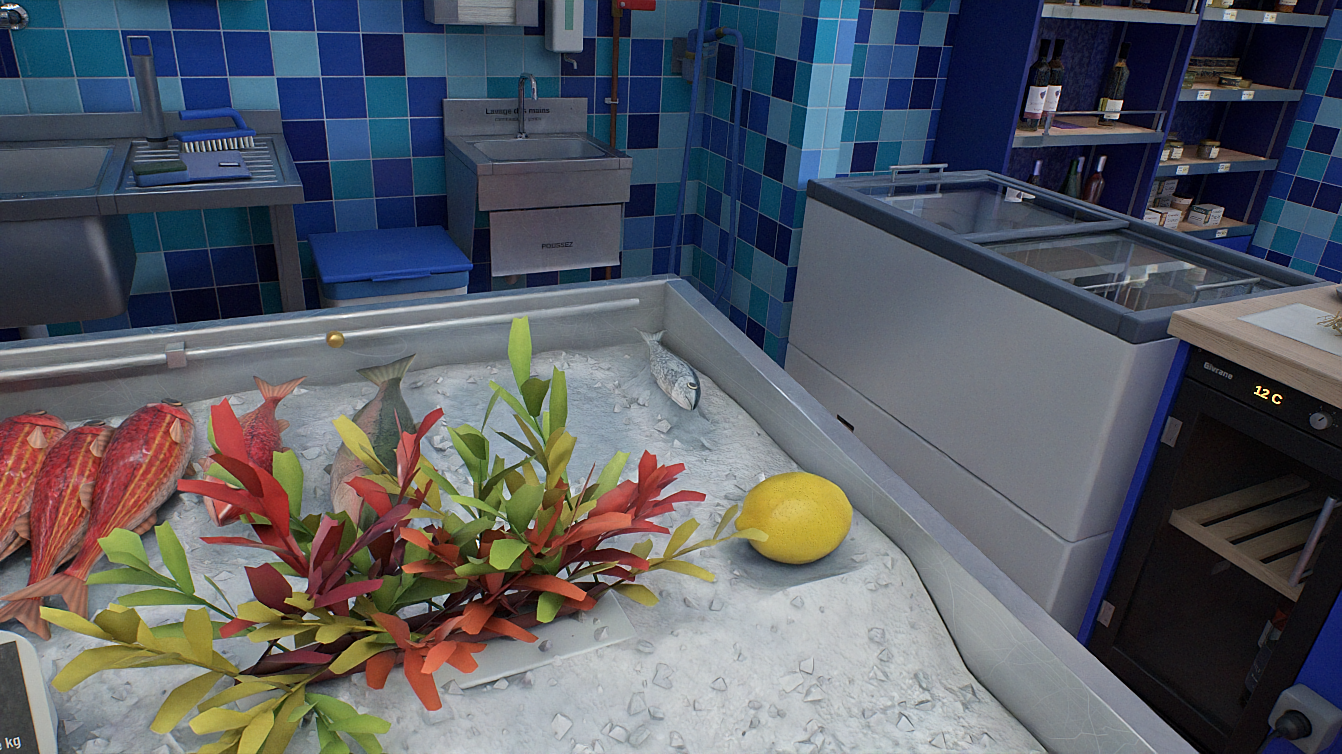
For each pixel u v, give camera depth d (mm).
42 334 2024
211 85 2131
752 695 443
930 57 3032
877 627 486
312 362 666
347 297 2091
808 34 2201
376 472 417
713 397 691
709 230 2820
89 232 1704
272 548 359
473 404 667
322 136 2291
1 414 586
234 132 2049
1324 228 3565
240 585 465
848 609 485
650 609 470
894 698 465
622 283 760
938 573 497
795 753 429
